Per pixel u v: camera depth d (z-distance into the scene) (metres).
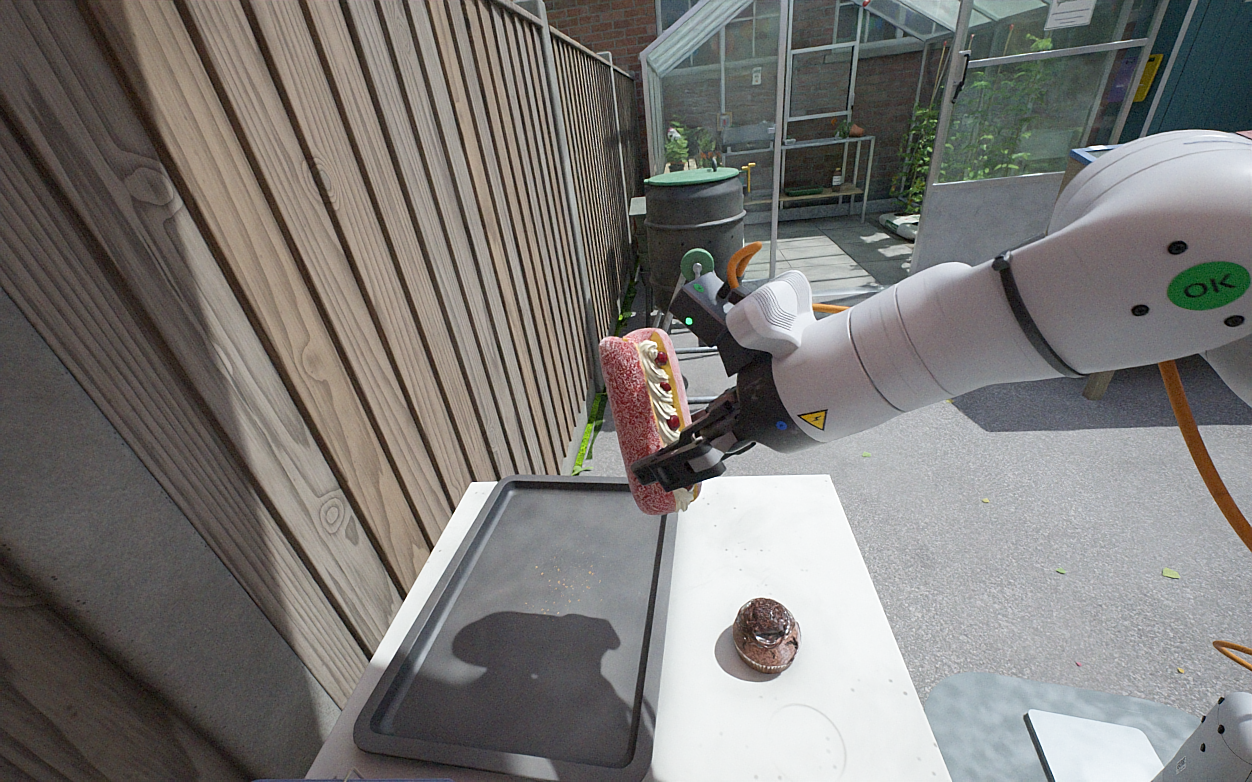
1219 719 0.488
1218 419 1.772
